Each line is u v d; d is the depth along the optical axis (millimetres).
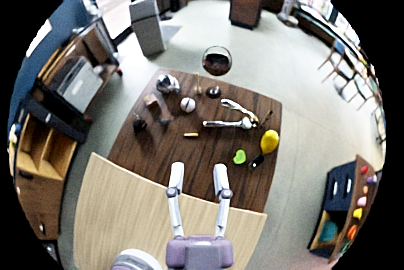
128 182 432
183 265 74
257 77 1532
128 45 1903
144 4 1047
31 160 691
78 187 1121
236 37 1861
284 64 1644
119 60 1748
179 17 2213
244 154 460
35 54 464
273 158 456
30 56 390
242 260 324
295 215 979
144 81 1552
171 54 1713
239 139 485
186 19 2154
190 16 2214
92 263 289
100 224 371
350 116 1334
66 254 723
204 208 400
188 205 405
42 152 739
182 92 560
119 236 360
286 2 1712
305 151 1196
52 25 461
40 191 651
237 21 1877
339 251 313
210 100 542
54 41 659
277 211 1017
